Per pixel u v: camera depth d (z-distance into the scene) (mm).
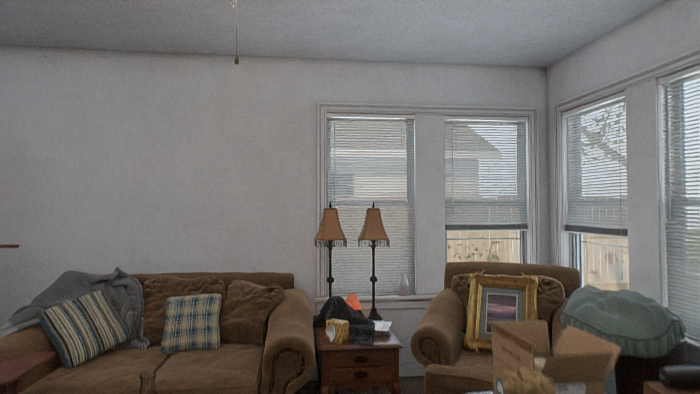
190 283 2955
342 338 2581
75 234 3228
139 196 3286
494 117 3635
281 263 3391
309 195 3431
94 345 2518
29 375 2294
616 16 2719
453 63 3582
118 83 3293
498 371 1356
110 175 3267
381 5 2549
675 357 2195
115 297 2794
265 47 3218
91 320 2571
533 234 3619
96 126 3266
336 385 2539
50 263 3204
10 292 3169
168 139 3322
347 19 2738
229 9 2603
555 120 3536
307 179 3433
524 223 3650
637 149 2706
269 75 3422
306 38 3046
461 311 2892
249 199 3377
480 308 2809
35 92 3226
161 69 3331
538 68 3679
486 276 2892
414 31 2927
